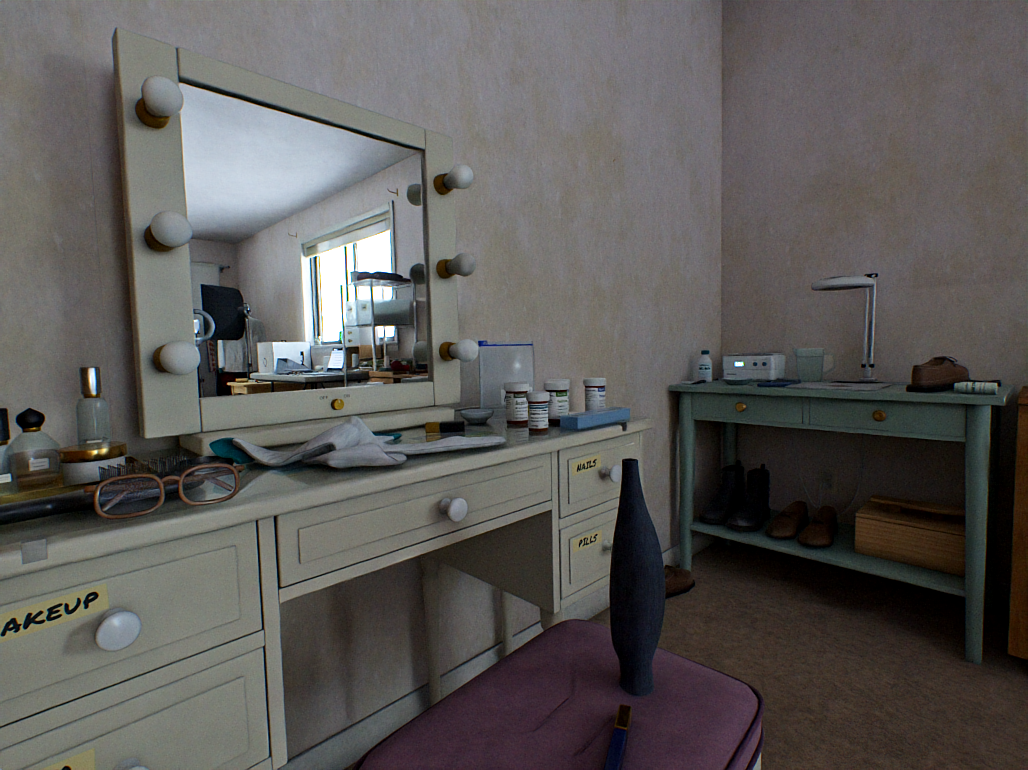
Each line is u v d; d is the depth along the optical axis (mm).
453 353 1115
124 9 852
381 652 1223
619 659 698
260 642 585
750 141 2279
